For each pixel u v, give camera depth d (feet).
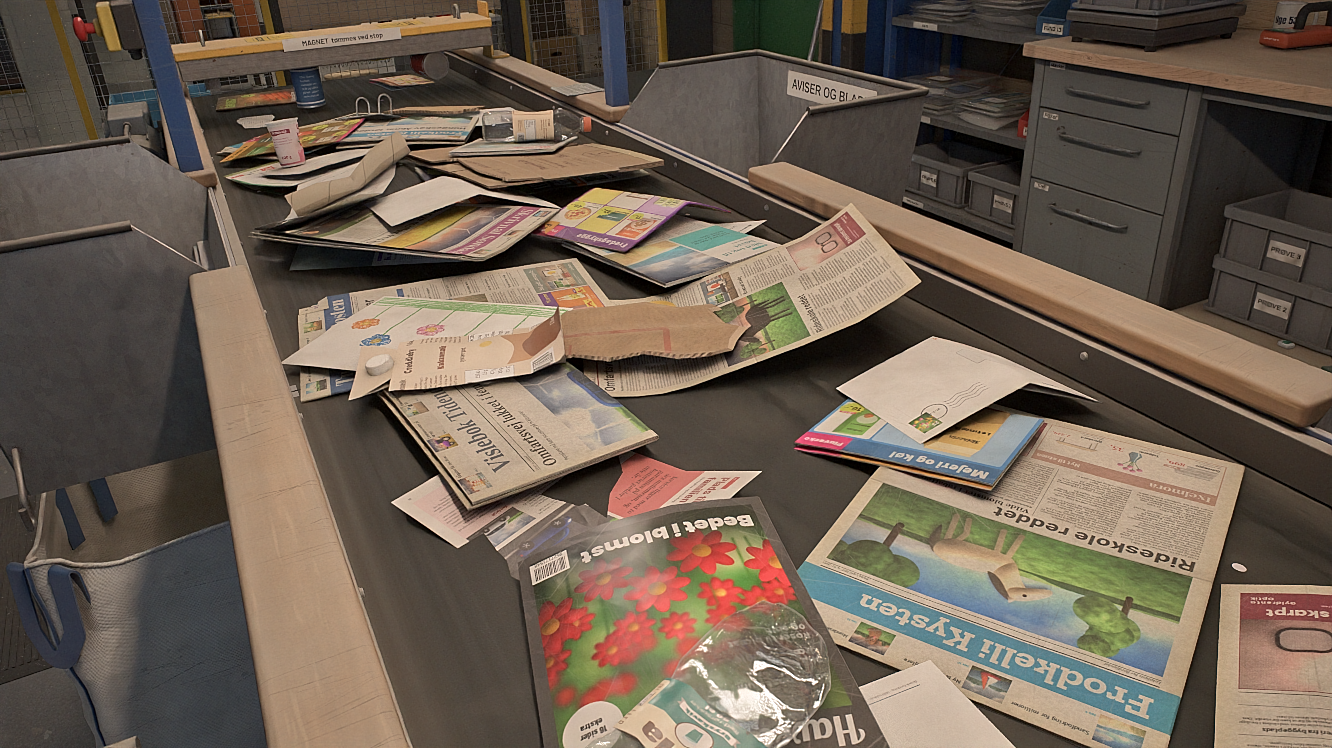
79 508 5.946
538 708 2.174
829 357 3.756
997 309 3.748
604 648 2.247
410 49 8.482
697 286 4.284
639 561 2.467
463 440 3.157
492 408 3.341
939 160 14.162
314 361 3.814
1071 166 9.977
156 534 6.439
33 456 4.276
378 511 2.971
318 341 3.986
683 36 19.678
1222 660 2.220
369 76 10.065
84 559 6.027
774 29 18.862
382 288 4.484
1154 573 2.478
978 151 13.663
